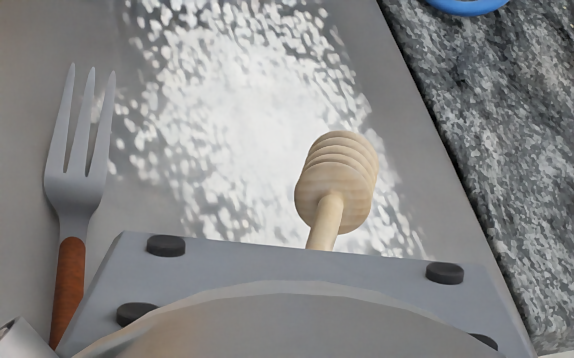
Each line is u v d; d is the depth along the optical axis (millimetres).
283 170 469
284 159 473
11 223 405
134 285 149
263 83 498
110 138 447
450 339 103
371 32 549
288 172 470
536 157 537
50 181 420
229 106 481
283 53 516
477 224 493
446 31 573
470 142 525
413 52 552
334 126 498
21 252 398
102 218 421
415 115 523
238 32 513
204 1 518
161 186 442
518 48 587
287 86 502
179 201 440
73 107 450
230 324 99
